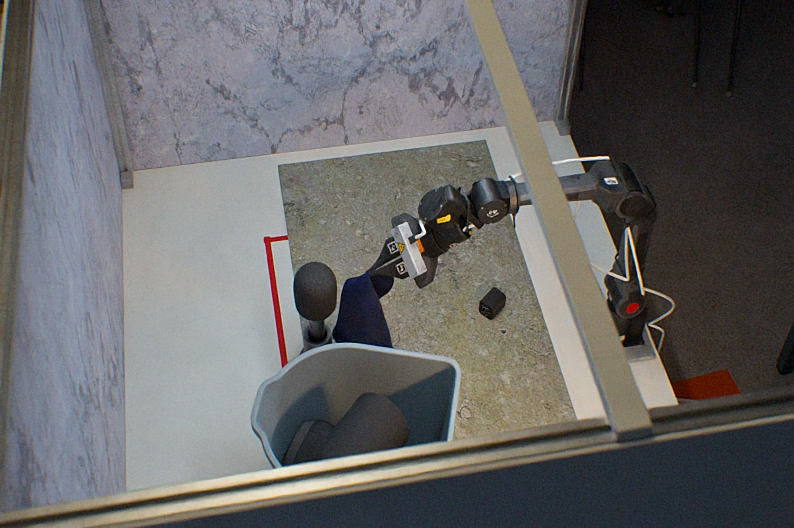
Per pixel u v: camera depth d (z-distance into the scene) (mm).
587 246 2490
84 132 2046
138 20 2340
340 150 2681
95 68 2329
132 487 2070
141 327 2316
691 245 3656
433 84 2615
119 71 2420
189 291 2383
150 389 2215
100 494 1758
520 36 2565
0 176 1240
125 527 961
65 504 975
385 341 2136
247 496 983
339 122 2640
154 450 2123
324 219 2526
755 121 4066
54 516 970
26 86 1355
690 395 3251
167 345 2287
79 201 1886
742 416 1049
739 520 1175
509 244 2486
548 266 2449
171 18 2352
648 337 2312
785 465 1109
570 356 2288
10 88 1346
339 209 2548
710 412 1059
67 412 1546
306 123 2623
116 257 2326
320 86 2555
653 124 4045
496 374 2252
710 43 4365
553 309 2369
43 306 1457
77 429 1612
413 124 2689
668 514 1134
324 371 1986
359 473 1008
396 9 2446
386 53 2525
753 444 1067
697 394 3253
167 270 2420
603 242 2499
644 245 2097
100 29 2303
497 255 2464
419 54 2545
